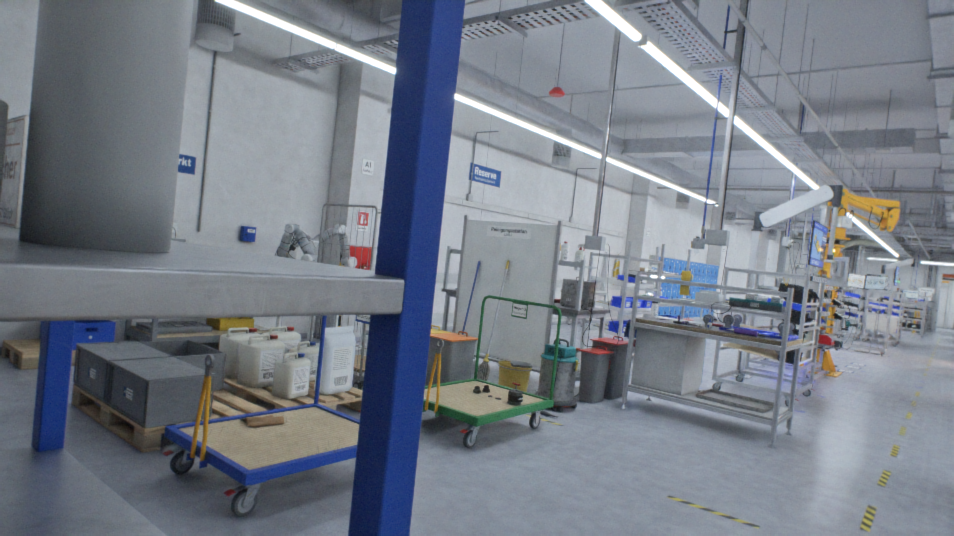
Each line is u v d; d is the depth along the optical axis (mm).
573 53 8946
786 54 8108
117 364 3794
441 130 513
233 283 380
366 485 515
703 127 12557
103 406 3894
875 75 8534
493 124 10602
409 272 500
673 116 11932
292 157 7533
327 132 7902
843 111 10402
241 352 4715
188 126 6500
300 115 7562
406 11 510
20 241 453
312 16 6565
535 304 4998
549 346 5610
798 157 8748
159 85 473
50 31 443
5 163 728
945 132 8560
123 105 454
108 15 444
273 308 404
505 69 10064
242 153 7012
